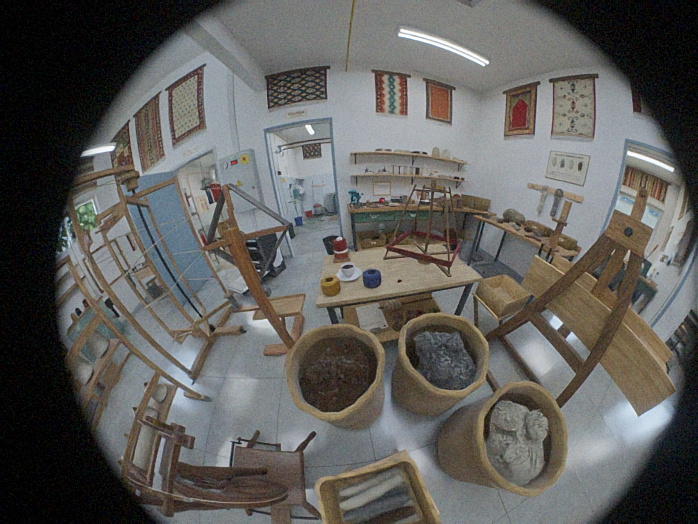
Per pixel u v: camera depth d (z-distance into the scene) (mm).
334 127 1570
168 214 1152
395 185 2257
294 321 1354
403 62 997
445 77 1196
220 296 1712
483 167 2074
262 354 1091
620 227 161
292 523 238
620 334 187
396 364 686
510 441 296
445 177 2128
